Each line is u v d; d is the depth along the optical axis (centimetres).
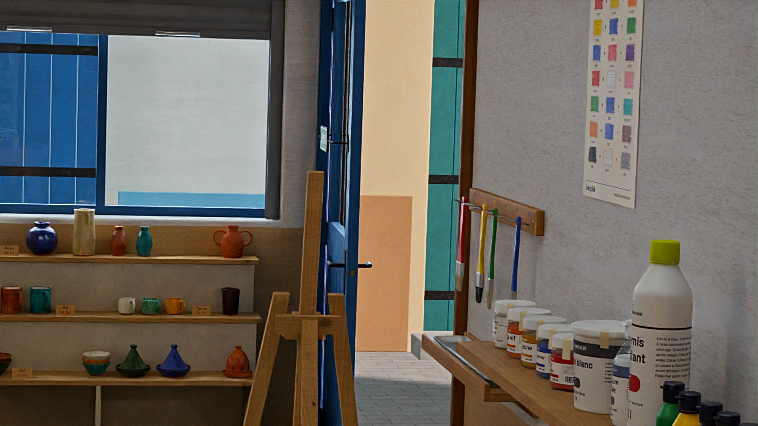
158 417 753.3
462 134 407.8
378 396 988.0
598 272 307.8
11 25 727.3
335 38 742.5
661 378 238.1
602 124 306.3
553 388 280.2
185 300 738.0
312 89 753.4
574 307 322.2
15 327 711.6
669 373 238.1
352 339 673.2
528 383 283.9
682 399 224.0
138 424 752.1
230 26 749.8
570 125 327.1
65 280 729.2
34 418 744.8
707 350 254.1
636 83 288.1
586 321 268.0
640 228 285.3
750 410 237.5
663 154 274.8
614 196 298.7
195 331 723.6
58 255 732.8
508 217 365.2
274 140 755.6
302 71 752.1
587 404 261.2
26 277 726.5
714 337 251.4
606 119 304.1
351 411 458.6
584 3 319.5
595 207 310.3
